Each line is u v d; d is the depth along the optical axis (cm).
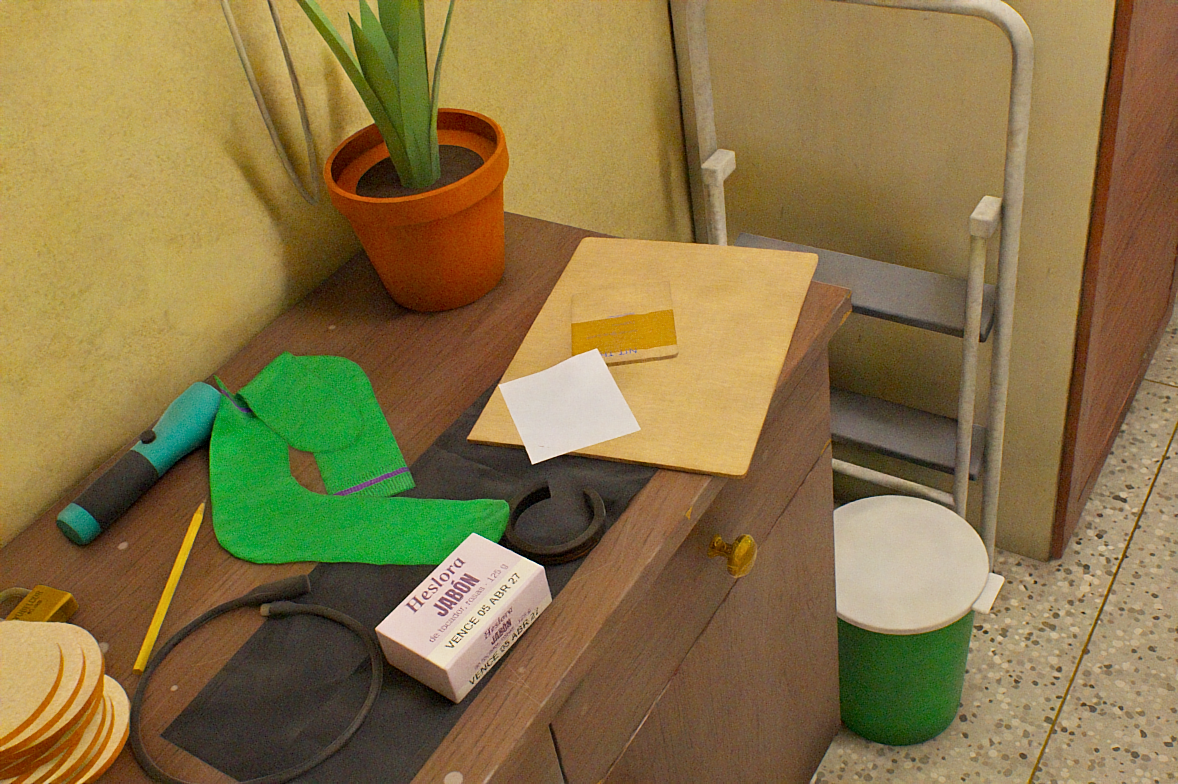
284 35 103.1
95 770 77.6
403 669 80.1
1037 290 153.5
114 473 95.4
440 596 80.4
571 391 98.9
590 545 85.6
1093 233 145.2
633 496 89.7
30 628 78.7
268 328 113.1
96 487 94.5
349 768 75.5
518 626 80.7
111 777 77.7
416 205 101.2
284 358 107.2
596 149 153.1
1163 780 152.3
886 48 145.1
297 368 106.5
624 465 92.2
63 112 91.8
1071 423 163.2
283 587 86.2
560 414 96.9
